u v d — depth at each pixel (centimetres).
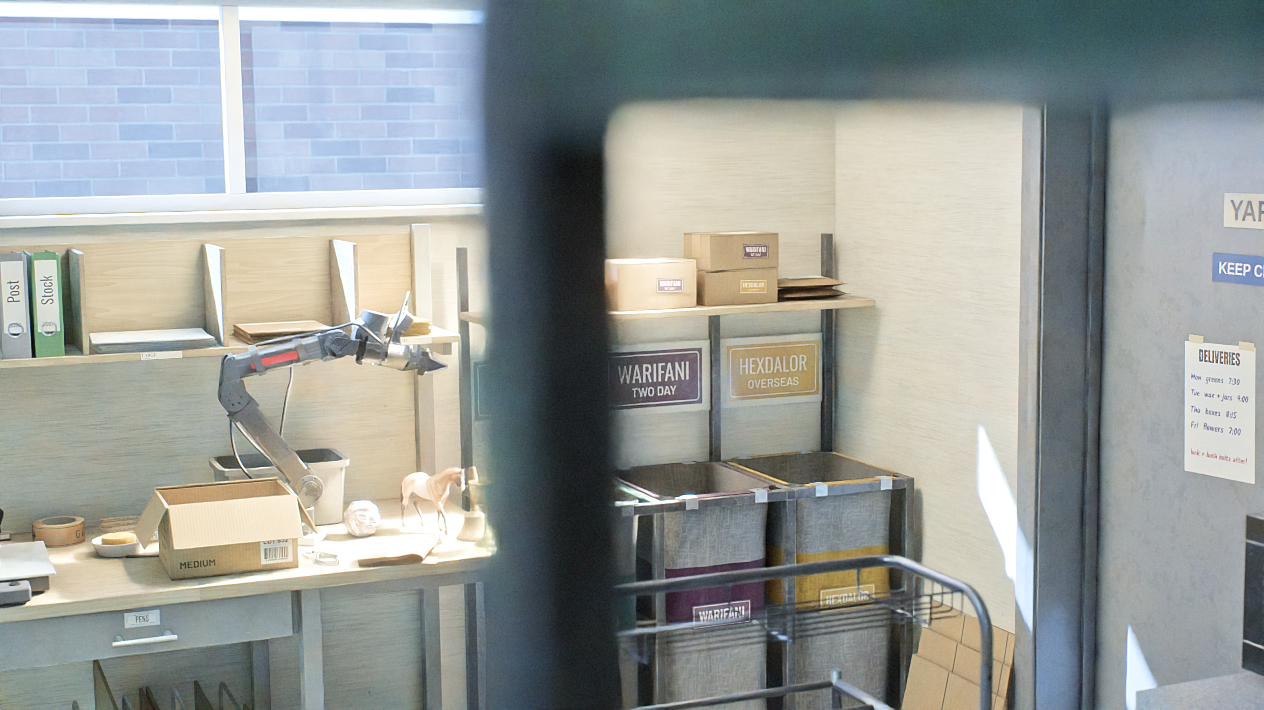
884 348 455.3
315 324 403.6
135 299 401.2
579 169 33.7
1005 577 410.7
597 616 34.9
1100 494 401.1
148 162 715.4
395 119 753.9
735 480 448.7
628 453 34.8
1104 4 15.5
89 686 410.2
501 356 31.0
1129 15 15.2
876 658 446.0
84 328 375.0
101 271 397.6
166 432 410.8
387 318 384.9
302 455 416.2
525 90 29.5
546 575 34.3
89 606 339.6
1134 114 37.5
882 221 452.5
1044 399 393.9
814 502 432.7
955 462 427.5
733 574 255.1
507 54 29.8
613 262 34.2
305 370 422.2
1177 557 377.8
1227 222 357.1
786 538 427.3
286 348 378.2
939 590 437.7
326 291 418.5
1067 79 16.1
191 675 419.4
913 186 437.7
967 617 424.9
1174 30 14.7
